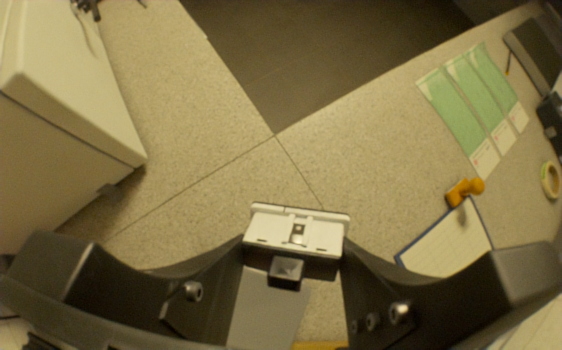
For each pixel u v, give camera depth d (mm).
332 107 444
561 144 402
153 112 442
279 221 141
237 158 424
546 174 401
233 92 449
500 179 418
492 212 404
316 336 364
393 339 57
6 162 185
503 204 407
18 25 142
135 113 442
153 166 421
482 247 384
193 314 71
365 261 91
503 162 426
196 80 455
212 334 87
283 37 1526
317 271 127
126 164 377
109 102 337
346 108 444
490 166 422
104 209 404
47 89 169
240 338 314
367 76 1470
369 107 445
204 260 91
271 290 330
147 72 461
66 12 279
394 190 414
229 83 453
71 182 305
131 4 509
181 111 442
